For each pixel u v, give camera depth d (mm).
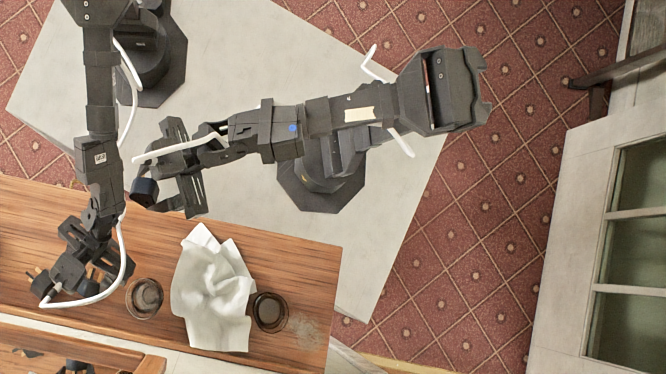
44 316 922
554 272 1744
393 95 654
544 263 1804
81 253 779
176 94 1071
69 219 855
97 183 728
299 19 1078
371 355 1803
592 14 1848
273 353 949
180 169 684
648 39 1602
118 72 1063
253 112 704
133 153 1067
